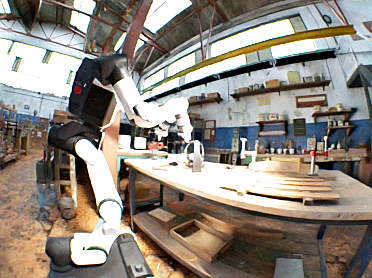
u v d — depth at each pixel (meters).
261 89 2.857
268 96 2.964
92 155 0.507
